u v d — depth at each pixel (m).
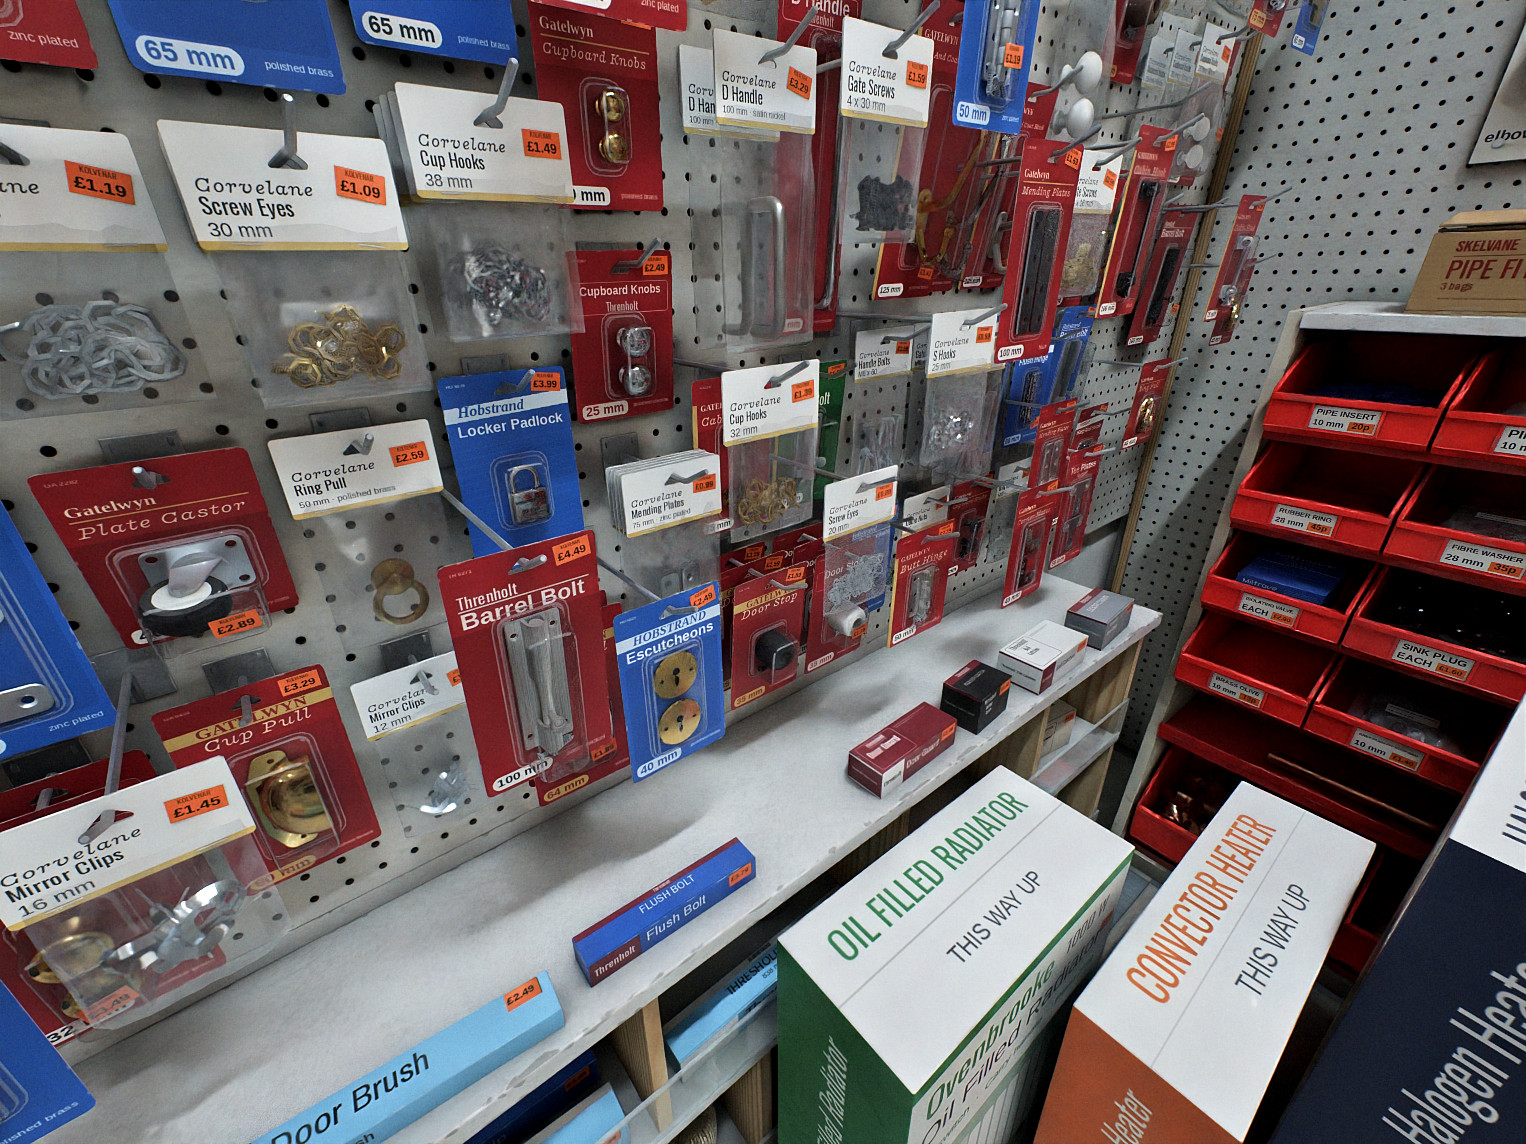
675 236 0.540
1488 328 0.739
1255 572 0.955
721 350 0.604
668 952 0.527
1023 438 0.922
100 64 0.329
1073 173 0.574
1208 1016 0.563
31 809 0.388
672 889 0.551
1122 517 1.364
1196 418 1.193
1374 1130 0.626
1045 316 0.620
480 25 0.388
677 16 0.346
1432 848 0.805
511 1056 0.459
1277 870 0.693
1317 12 0.882
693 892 0.548
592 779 0.576
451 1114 0.432
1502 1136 0.549
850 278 0.672
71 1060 0.465
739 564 0.653
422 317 0.447
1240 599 0.942
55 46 0.307
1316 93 0.965
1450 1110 0.572
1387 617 0.923
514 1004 0.474
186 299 0.373
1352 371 1.010
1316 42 0.952
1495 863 0.504
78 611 0.389
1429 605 0.868
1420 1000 0.567
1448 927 0.538
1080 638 0.868
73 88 0.326
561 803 0.661
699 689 0.518
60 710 0.371
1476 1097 0.555
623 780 0.704
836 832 0.633
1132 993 0.581
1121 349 1.085
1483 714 0.947
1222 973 0.596
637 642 0.463
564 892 0.579
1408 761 0.836
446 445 0.483
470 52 0.389
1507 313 0.736
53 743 0.402
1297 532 0.883
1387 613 0.902
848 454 0.757
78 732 0.379
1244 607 0.943
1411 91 0.896
